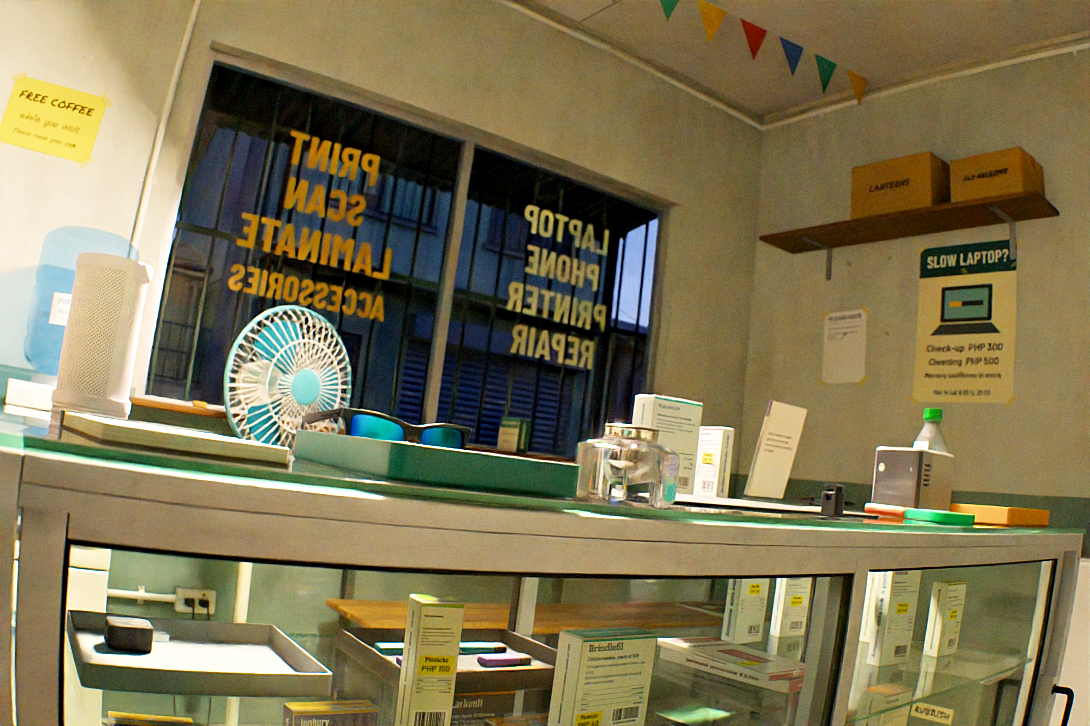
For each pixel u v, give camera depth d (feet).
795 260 11.533
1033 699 3.213
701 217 11.557
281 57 8.173
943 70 9.712
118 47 7.191
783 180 11.944
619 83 10.793
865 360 10.280
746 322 12.010
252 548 1.256
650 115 11.087
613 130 10.692
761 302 11.949
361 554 1.361
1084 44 7.866
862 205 9.789
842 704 2.132
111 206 7.186
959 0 8.171
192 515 1.193
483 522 1.484
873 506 3.227
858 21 9.191
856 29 9.383
